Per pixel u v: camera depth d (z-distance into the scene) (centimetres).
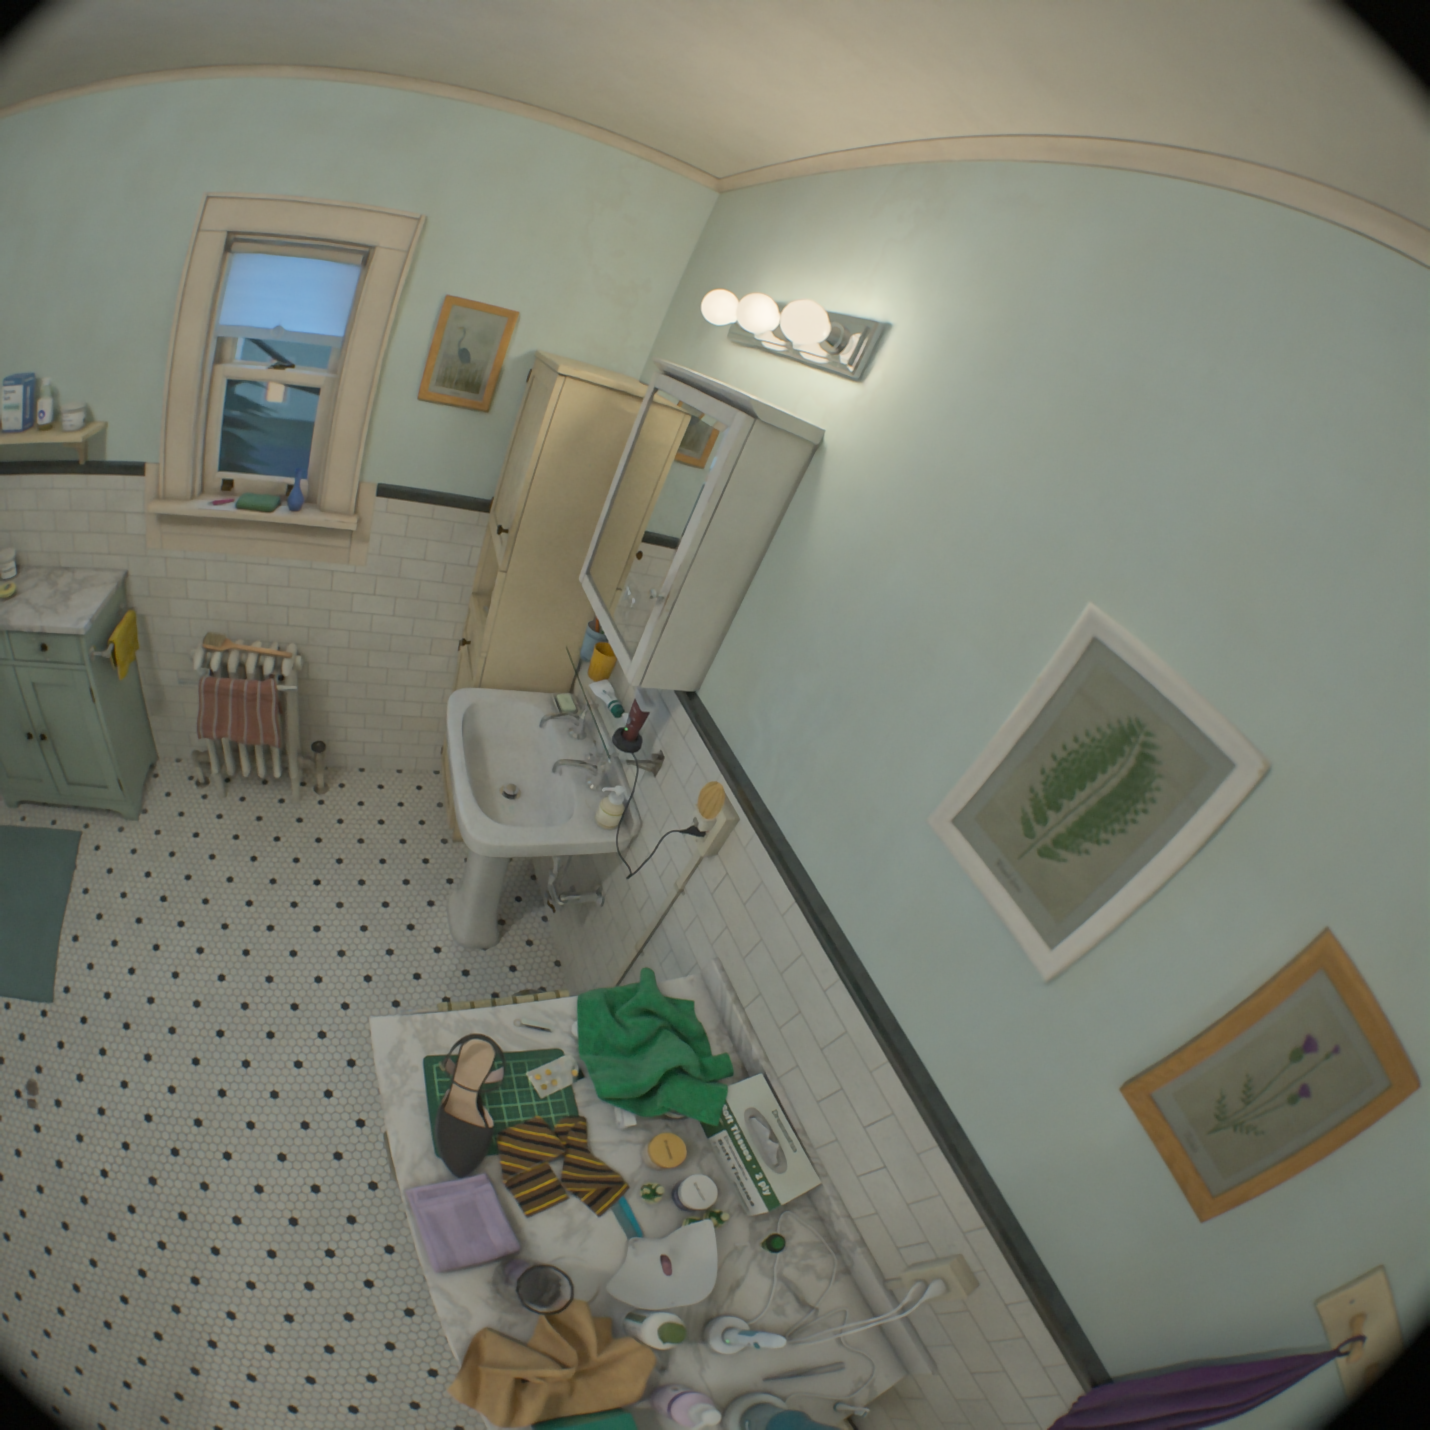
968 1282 46.0
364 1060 129.4
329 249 105.2
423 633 189.9
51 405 75.3
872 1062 71.9
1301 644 32.8
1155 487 45.6
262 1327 51.6
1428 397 15.4
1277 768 34.7
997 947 59.8
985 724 64.8
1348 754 28.2
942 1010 64.9
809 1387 43.2
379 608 176.5
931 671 72.3
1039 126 42.2
